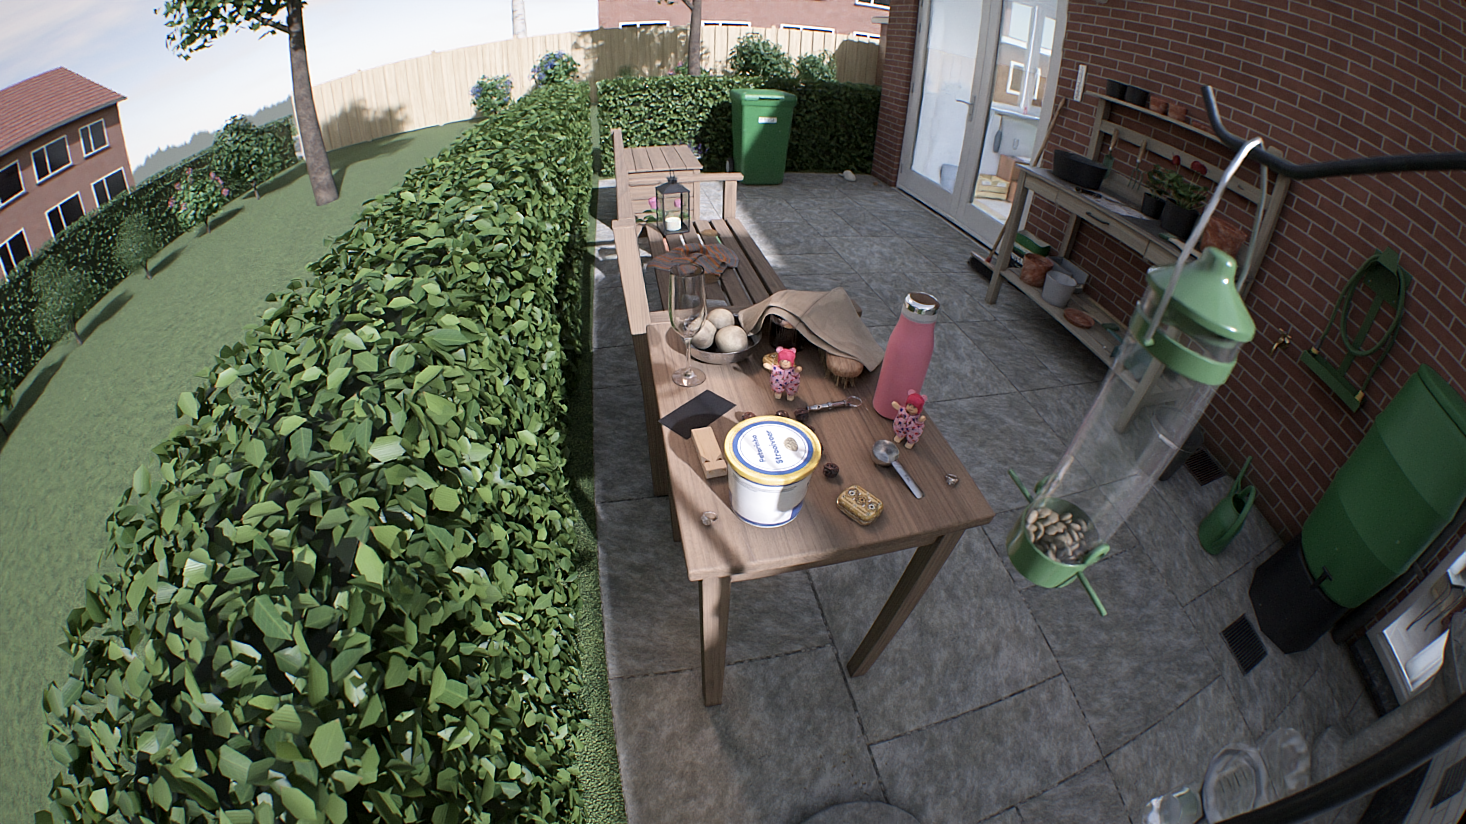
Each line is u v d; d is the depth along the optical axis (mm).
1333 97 716
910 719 1066
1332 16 503
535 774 738
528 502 1001
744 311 1011
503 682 817
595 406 1966
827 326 941
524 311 1167
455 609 478
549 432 1307
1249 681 930
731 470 639
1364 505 703
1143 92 1641
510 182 1228
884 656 1209
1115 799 788
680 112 4307
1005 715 1043
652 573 1410
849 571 1422
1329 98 738
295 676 290
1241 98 1181
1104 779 842
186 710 220
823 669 1188
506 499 919
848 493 697
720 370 944
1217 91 1291
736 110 3973
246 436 499
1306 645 913
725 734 1053
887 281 2881
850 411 862
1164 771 806
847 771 971
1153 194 1841
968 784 911
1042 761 924
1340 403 1050
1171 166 1724
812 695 1132
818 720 1079
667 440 800
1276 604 1027
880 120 4474
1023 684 1105
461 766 416
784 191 4225
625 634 1257
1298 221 1120
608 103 4356
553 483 1196
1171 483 1649
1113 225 1743
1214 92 1310
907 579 858
